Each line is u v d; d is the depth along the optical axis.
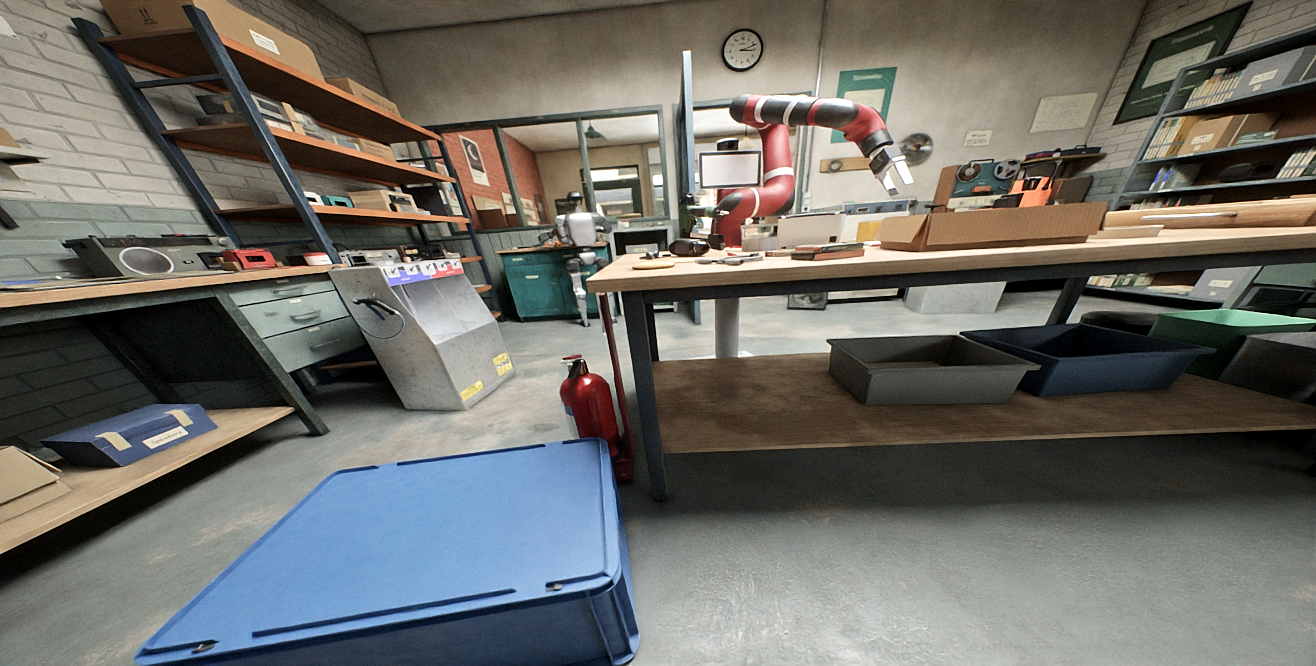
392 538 0.581
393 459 1.259
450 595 0.478
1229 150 2.022
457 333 1.643
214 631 0.453
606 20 2.593
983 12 2.530
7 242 1.120
